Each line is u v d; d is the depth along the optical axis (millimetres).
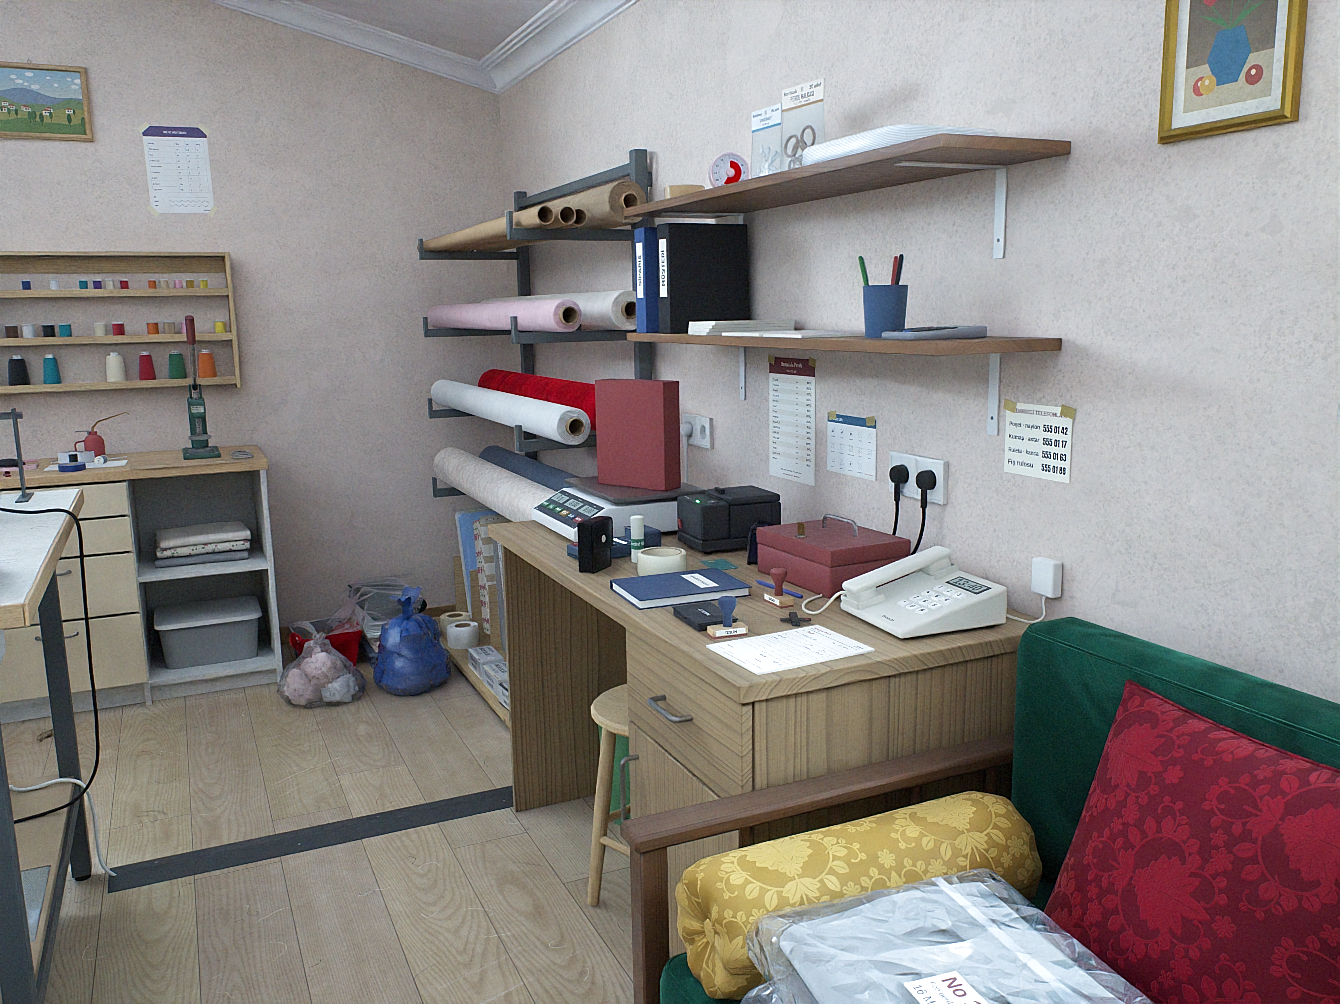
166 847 2631
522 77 3975
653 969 1436
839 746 1591
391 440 4307
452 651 3942
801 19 2289
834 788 1517
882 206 2093
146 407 3919
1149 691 1340
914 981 1059
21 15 3581
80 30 3657
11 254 3597
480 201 4308
